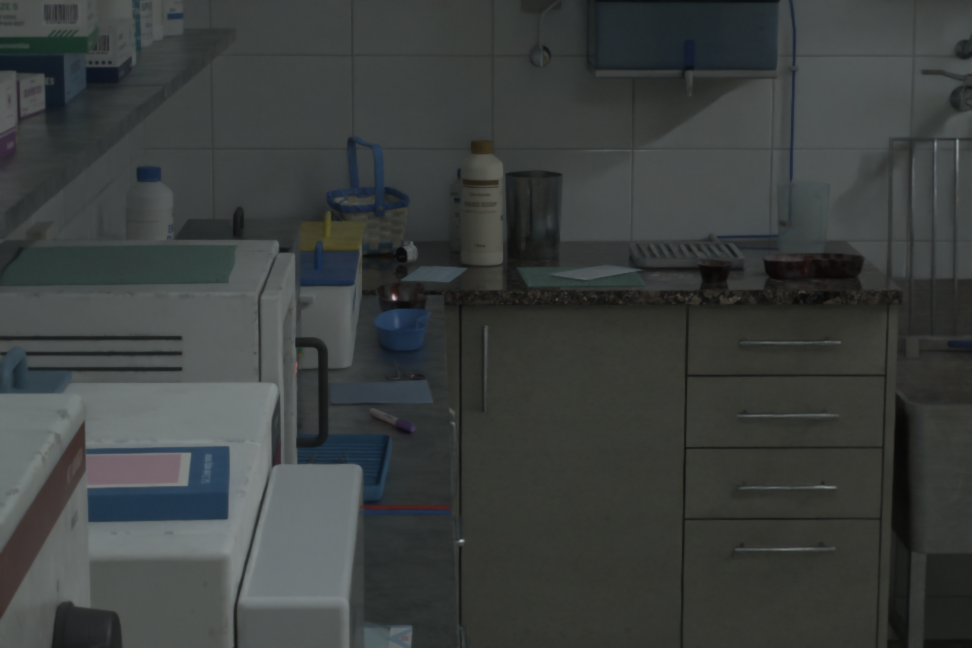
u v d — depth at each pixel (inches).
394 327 165.02
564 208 206.37
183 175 205.11
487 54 203.91
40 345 100.27
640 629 189.17
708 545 188.07
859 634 189.65
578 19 203.52
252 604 52.15
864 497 187.67
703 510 187.56
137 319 100.17
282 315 101.71
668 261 192.20
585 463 186.67
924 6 203.99
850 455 187.04
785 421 186.43
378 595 104.66
